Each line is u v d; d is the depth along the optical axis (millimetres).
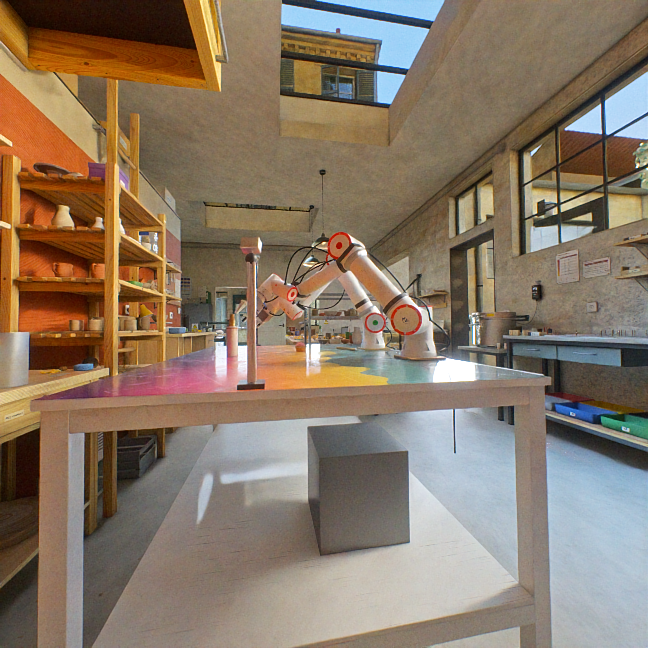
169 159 3908
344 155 3859
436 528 994
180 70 1588
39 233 1457
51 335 1417
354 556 875
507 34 2282
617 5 2083
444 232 4754
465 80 2704
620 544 1224
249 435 1882
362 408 669
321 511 882
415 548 905
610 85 2508
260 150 3733
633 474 1799
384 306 1144
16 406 947
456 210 4630
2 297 1386
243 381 659
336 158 3925
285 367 981
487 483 1712
